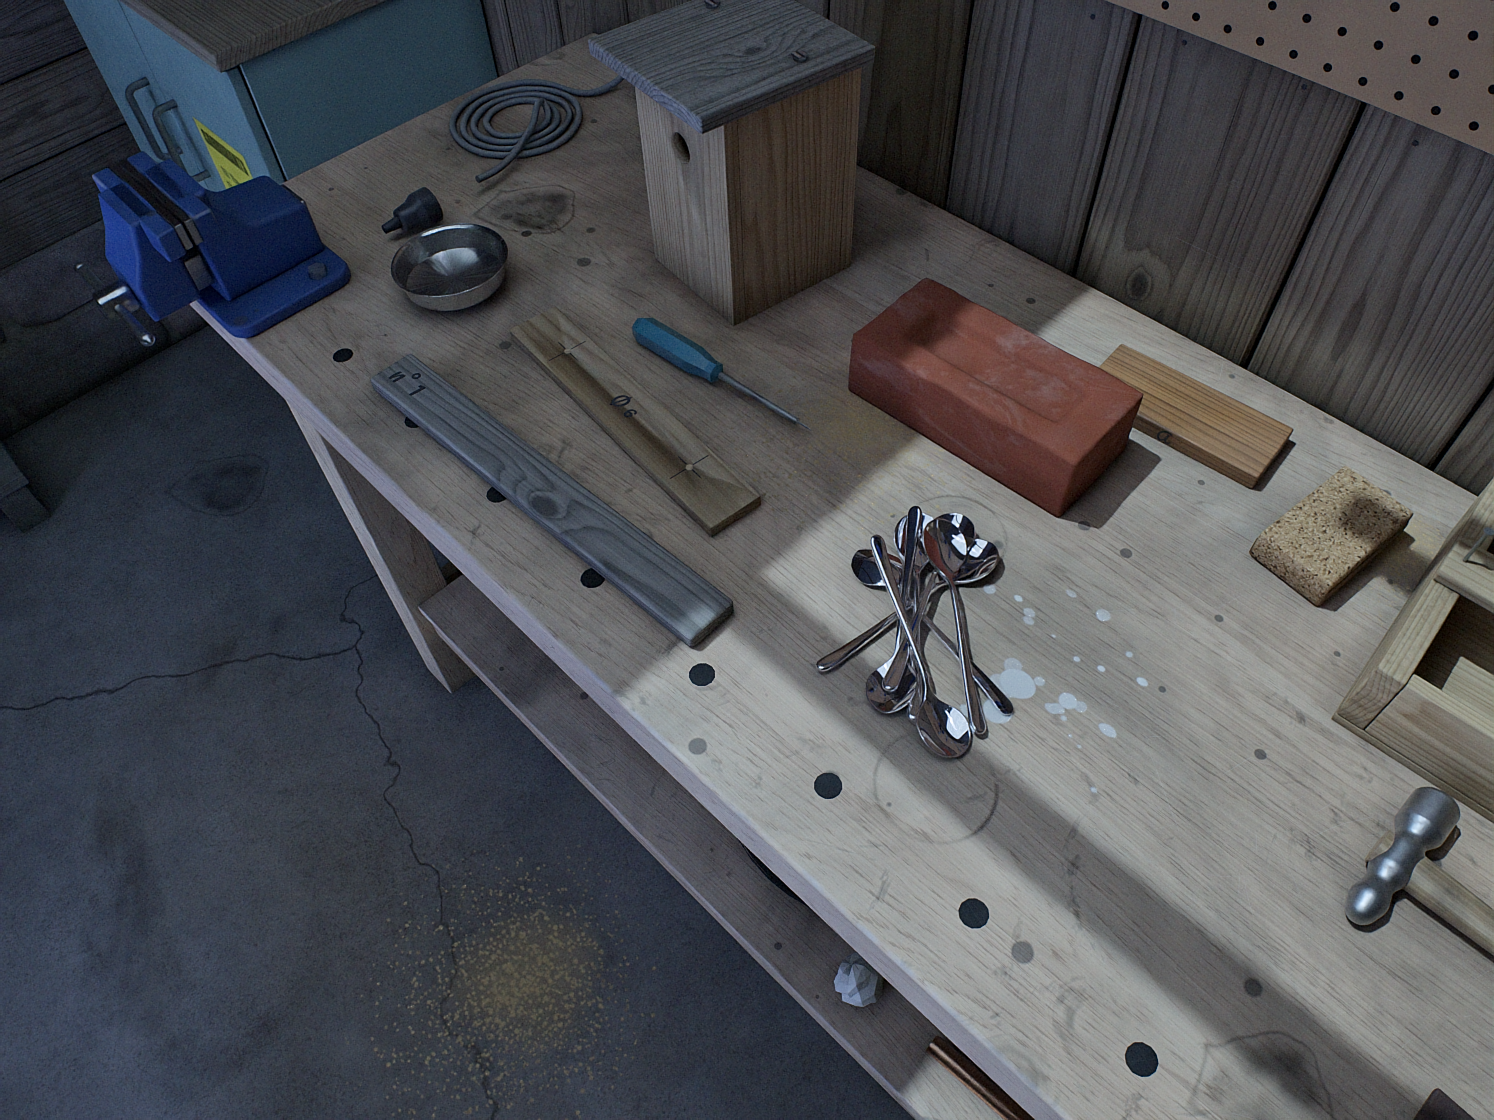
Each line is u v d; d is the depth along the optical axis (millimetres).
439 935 1475
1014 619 751
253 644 1782
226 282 956
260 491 1994
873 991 1141
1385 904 599
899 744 694
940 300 866
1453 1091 555
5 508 1893
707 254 918
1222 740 689
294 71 1310
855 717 707
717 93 772
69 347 2102
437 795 1606
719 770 687
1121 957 607
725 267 903
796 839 657
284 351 948
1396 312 777
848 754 691
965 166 1002
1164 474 829
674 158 878
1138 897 628
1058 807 664
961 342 847
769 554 792
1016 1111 1082
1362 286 785
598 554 778
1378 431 847
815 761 689
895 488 828
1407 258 747
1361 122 715
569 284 993
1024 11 855
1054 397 808
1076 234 955
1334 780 669
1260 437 829
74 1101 1347
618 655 742
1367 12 648
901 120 1027
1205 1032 580
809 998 1179
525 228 1049
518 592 778
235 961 1458
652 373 915
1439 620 658
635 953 1454
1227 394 881
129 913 1502
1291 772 673
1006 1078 589
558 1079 1357
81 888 1526
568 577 785
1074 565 778
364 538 1413
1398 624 686
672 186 907
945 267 992
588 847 1550
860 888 637
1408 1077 560
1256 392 882
